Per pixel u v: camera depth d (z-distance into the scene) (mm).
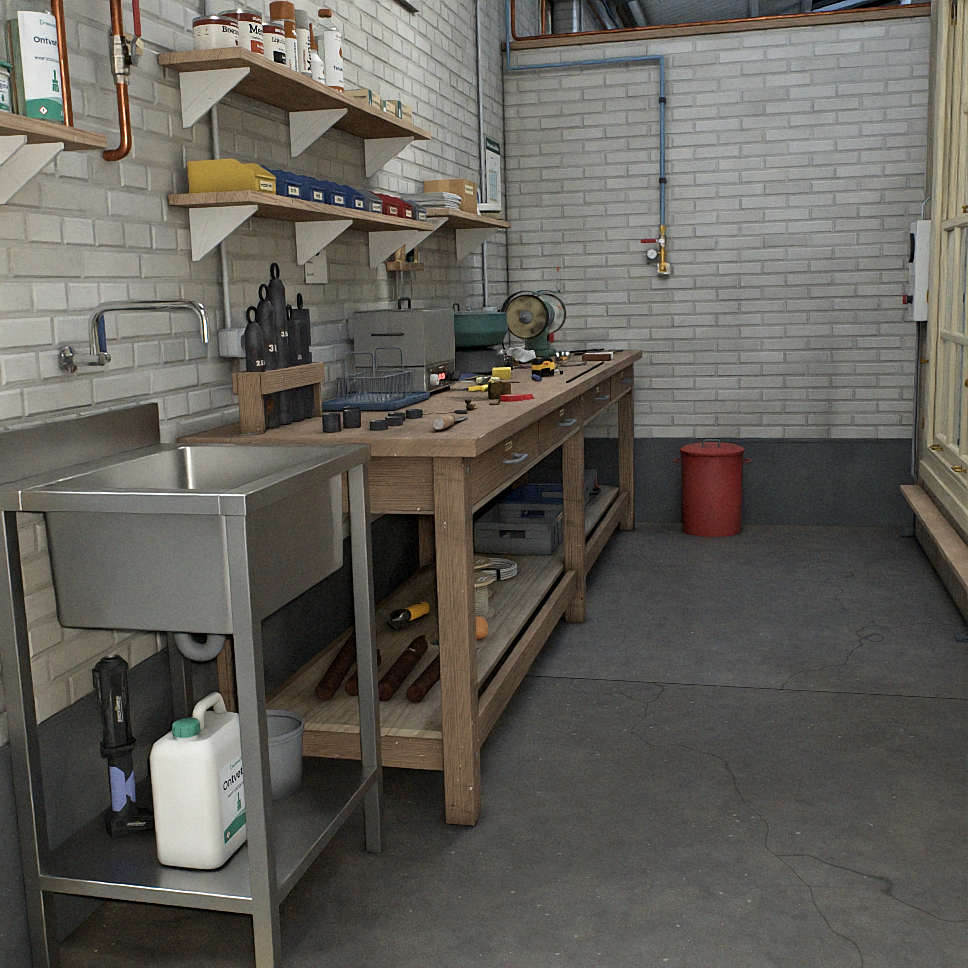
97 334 2143
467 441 2400
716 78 5467
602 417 5873
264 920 1926
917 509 4666
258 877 1914
